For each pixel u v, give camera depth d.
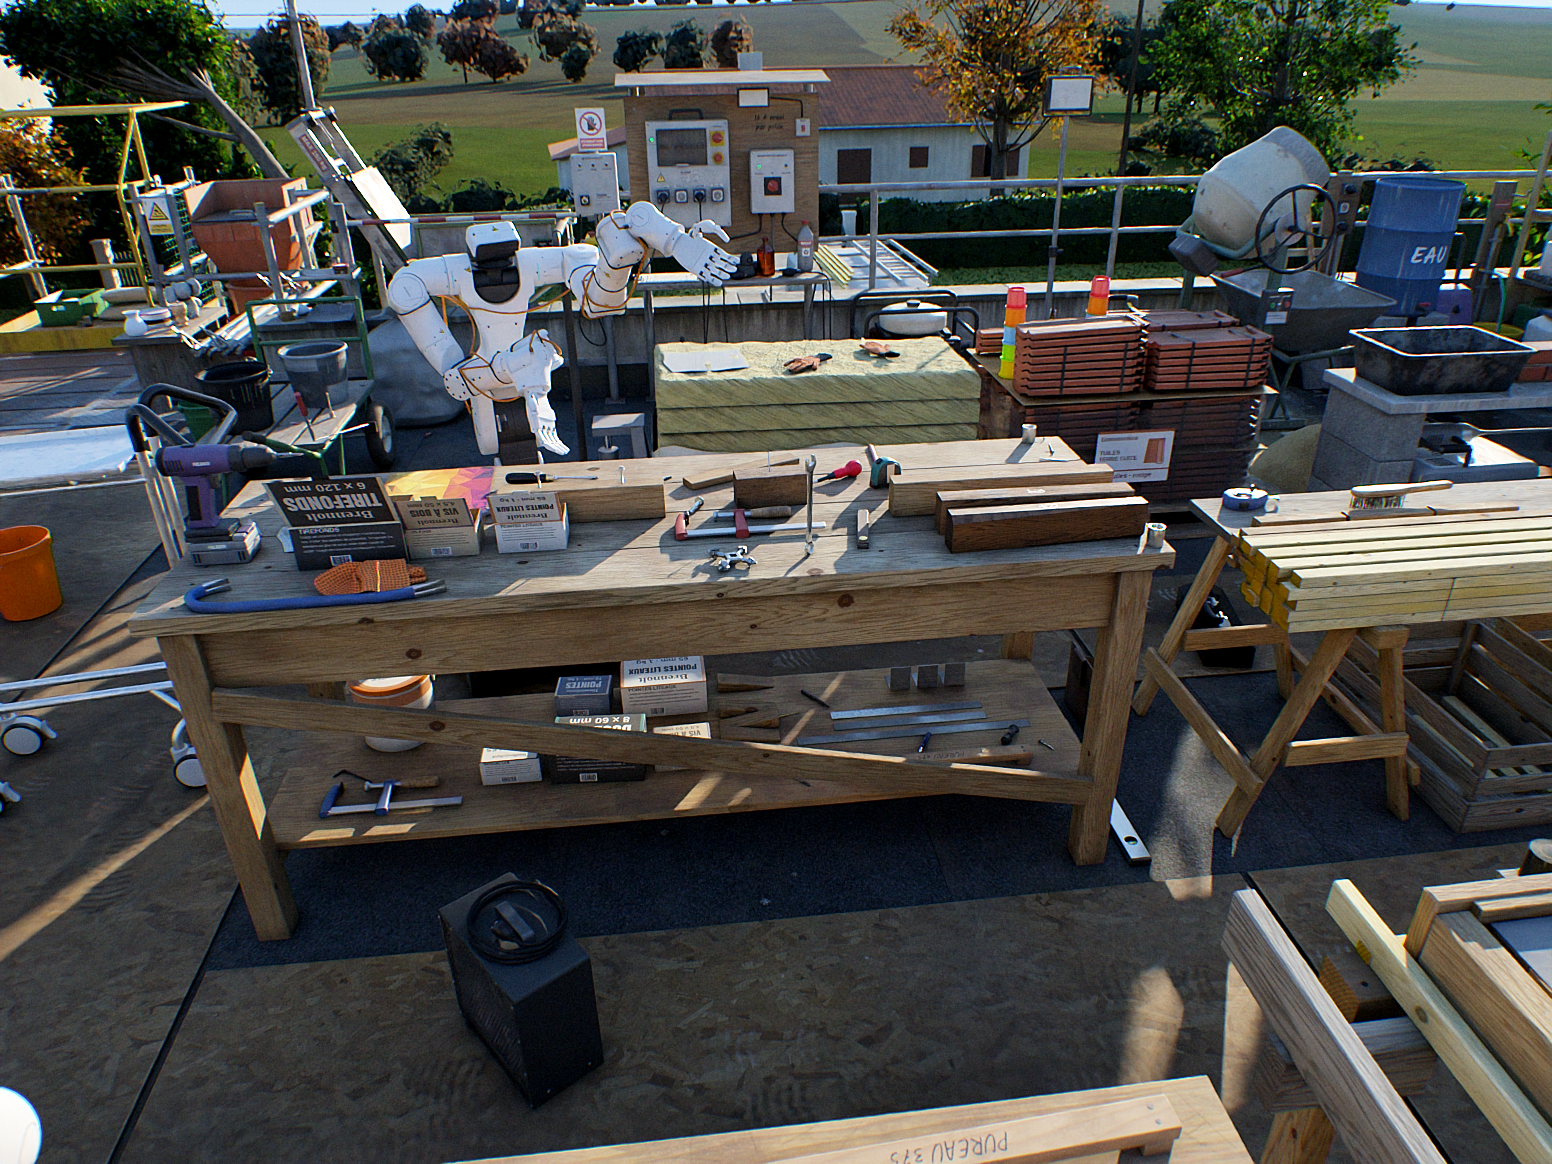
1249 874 2.497
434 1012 2.173
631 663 2.797
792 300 5.800
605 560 2.152
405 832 2.359
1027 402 3.864
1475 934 1.145
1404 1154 0.957
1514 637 3.025
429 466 5.004
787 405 3.761
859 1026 2.130
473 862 2.586
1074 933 2.342
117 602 3.821
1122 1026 2.119
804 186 5.407
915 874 2.530
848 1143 1.010
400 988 2.229
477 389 2.741
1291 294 4.903
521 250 2.797
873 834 2.659
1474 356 3.695
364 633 2.064
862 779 2.318
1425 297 5.698
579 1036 1.980
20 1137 0.724
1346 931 1.294
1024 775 2.367
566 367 5.811
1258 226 4.702
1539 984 1.097
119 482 2.540
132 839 2.656
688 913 2.427
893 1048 2.082
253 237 6.807
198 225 6.736
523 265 2.783
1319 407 5.611
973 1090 1.995
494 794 2.475
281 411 4.637
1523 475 3.970
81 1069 2.051
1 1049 2.093
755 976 2.249
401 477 2.574
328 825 2.382
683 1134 1.923
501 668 2.136
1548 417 5.434
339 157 5.963
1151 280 6.167
